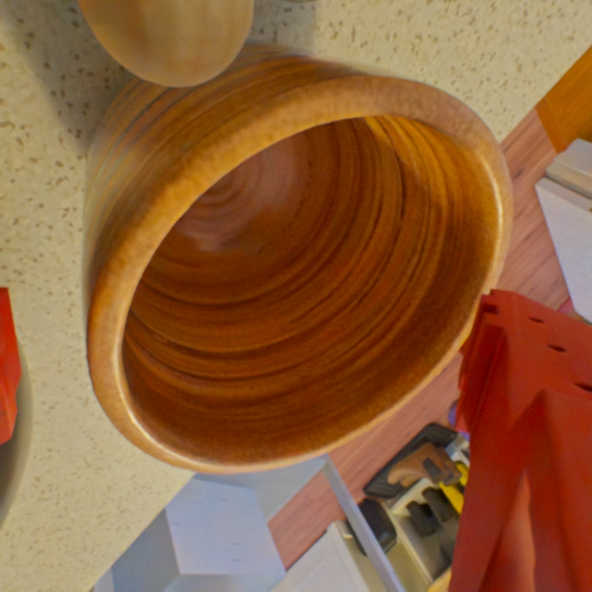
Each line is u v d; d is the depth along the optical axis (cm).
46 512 21.7
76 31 12.3
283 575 136.4
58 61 12.4
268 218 16.4
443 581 224.7
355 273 14.4
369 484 238.4
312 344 13.9
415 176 11.4
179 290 14.7
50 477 20.6
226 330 14.3
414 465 231.4
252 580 129.9
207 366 12.6
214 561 122.0
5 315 6.6
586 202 149.4
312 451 11.7
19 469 11.4
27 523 21.6
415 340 12.5
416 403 215.9
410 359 12.4
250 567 129.2
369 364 13.0
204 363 12.7
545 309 7.7
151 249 6.7
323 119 6.7
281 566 138.1
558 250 187.9
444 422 237.6
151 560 119.9
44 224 14.6
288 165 15.6
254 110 6.4
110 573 79.3
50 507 21.6
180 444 9.7
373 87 6.9
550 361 5.8
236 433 11.3
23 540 22.1
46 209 14.3
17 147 13.2
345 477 227.9
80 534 23.6
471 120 7.9
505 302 7.7
